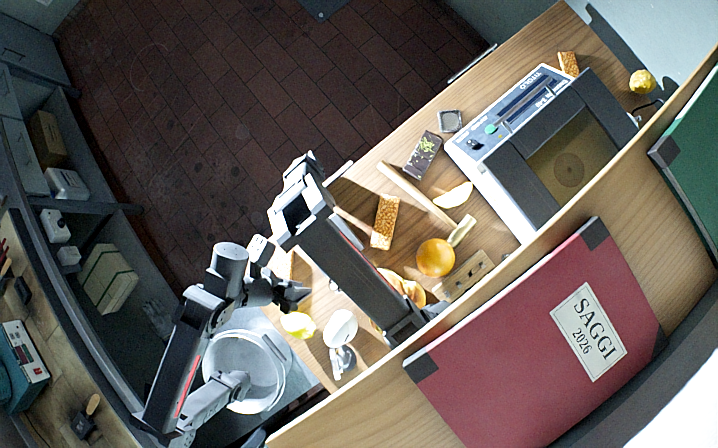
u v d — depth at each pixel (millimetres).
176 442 602
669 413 297
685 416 273
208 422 1718
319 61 1913
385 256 983
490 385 405
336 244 584
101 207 1664
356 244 966
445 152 968
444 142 969
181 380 609
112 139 2064
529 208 717
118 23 2085
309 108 1916
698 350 330
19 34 1662
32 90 1733
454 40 1834
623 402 376
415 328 630
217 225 1967
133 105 2048
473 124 879
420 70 1853
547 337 398
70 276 1830
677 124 374
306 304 1006
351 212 994
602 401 388
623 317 387
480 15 1590
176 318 631
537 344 400
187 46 2009
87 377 1027
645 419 321
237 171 1957
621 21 869
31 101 1785
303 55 1924
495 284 428
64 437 1051
